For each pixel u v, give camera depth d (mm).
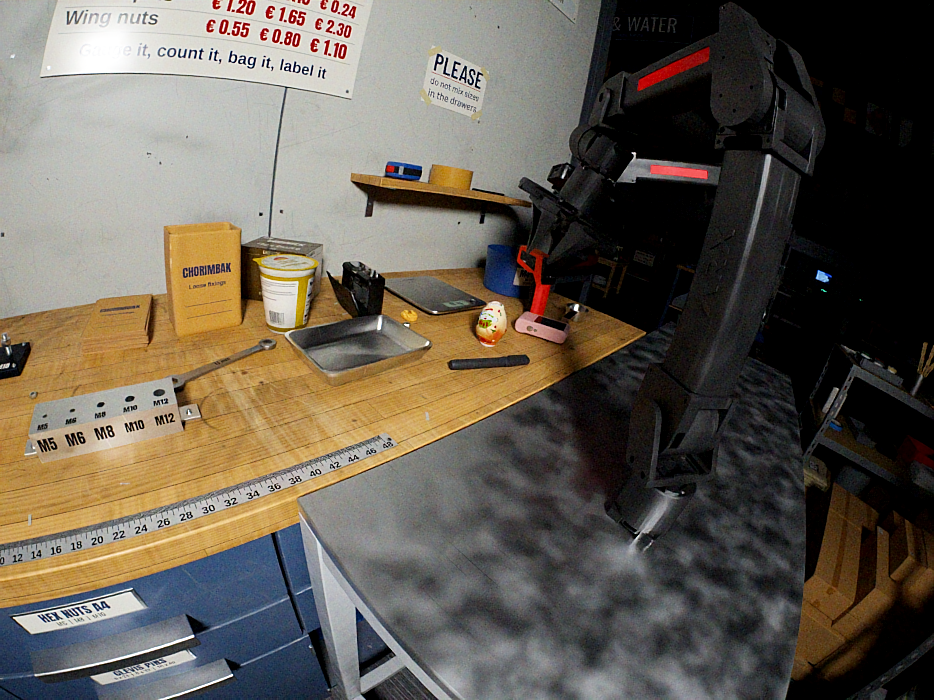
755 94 169
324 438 344
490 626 193
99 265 456
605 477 353
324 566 265
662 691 143
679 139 6087
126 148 420
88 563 140
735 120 191
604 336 790
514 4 834
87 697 127
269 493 263
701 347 240
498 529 275
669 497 255
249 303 597
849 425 1409
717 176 595
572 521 292
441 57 775
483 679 157
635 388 561
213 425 315
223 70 477
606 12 1117
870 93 4321
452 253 1091
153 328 443
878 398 3564
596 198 464
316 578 288
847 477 1327
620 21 2779
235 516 233
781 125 169
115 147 405
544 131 1158
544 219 480
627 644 181
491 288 940
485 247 1185
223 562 247
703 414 256
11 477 149
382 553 234
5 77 189
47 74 249
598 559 255
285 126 616
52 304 401
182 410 314
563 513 301
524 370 568
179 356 402
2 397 207
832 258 7216
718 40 209
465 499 301
